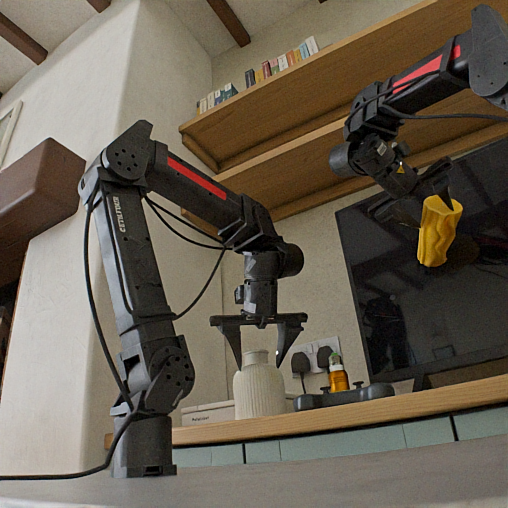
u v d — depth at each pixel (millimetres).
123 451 354
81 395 699
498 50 364
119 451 356
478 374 802
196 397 971
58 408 720
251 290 625
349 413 492
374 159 595
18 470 717
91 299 360
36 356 822
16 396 809
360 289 846
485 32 379
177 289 1046
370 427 502
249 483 210
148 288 438
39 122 1374
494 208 720
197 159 1379
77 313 797
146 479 308
